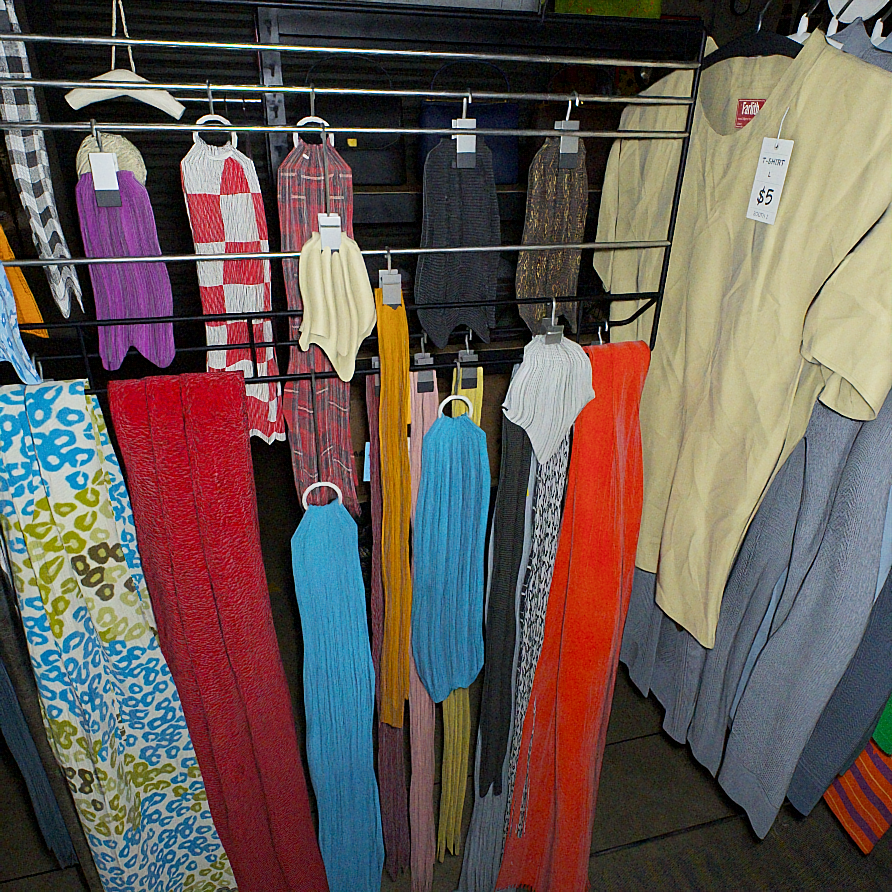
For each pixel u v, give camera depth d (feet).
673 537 2.642
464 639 2.926
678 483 2.572
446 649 2.956
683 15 15.823
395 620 2.739
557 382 2.367
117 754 2.531
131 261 1.937
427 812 3.760
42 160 1.808
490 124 5.574
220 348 2.308
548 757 3.493
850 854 5.293
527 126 15.853
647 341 2.690
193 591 2.376
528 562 2.866
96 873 2.870
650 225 2.585
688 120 2.180
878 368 1.719
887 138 1.615
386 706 3.007
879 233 1.634
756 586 2.535
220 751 2.672
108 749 2.450
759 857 5.255
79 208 1.884
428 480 2.535
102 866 2.636
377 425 2.598
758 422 2.131
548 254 2.328
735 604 2.643
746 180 2.075
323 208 2.092
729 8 15.984
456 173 2.133
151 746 2.617
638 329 2.744
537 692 3.218
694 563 2.569
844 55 1.749
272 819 2.885
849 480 2.051
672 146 2.430
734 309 2.166
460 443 2.498
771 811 2.580
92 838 2.574
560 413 2.470
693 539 2.544
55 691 2.325
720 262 2.234
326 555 2.574
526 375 2.317
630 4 5.378
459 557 2.738
